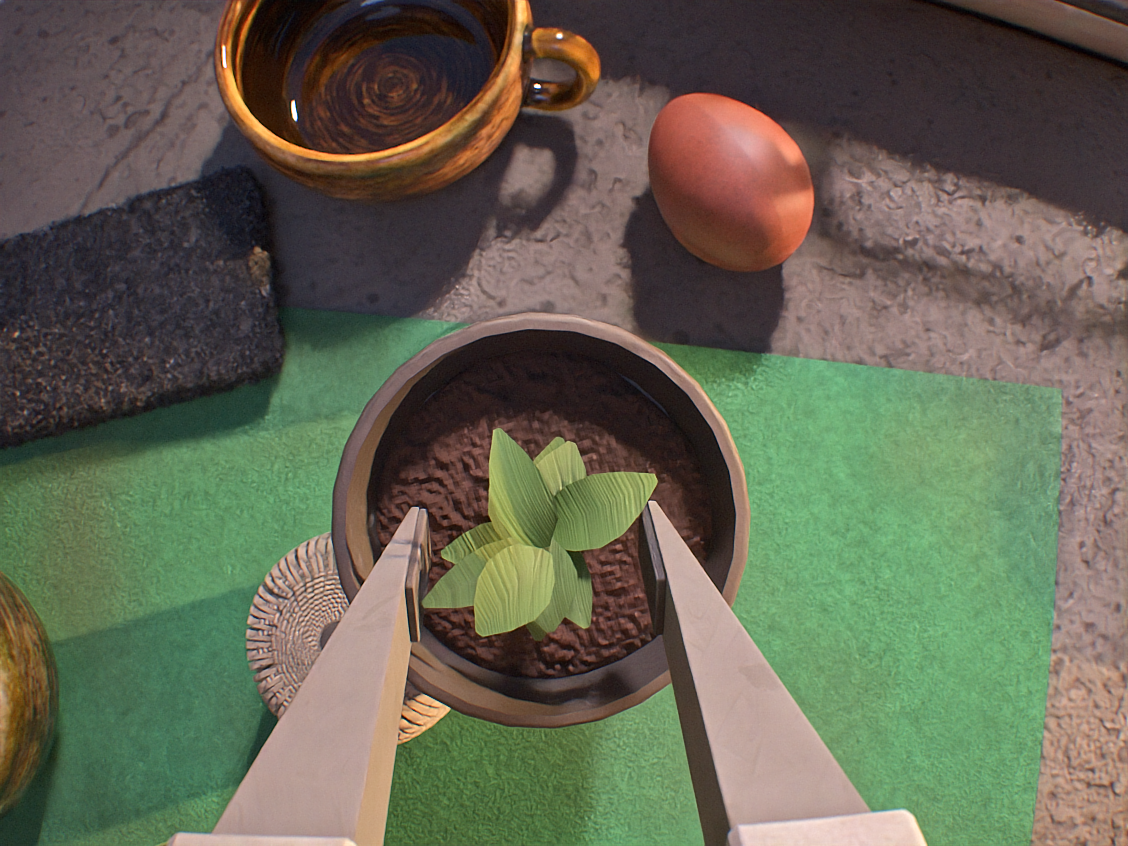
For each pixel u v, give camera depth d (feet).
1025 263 1.236
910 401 1.200
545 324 0.734
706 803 0.476
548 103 1.256
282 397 1.238
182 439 1.235
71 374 1.195
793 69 1.302
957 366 1.215
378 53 1.301
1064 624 1.147
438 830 1.130
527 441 0.771
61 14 1.385
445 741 1.150
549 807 1.130
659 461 0.777
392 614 0.578
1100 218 1.243
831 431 1.198
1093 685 1.130
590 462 0.772
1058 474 1.173
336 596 0.948
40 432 1.201
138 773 1.156
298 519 1.208
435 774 1.143
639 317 1.246
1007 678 1.130
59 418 1.189
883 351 1.223
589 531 0.693
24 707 1.023
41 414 1.190
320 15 1.300
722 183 1.077
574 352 0.783
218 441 1.232
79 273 1.218
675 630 0.584
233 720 1.165
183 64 1.352
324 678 0.518
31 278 1.226
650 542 0.664
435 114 1.278
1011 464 1.178
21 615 1.080
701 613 0.577
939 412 1.195
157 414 1.243
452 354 0.742
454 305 1.260
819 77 1.298
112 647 1.188
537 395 0.774
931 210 1.255
